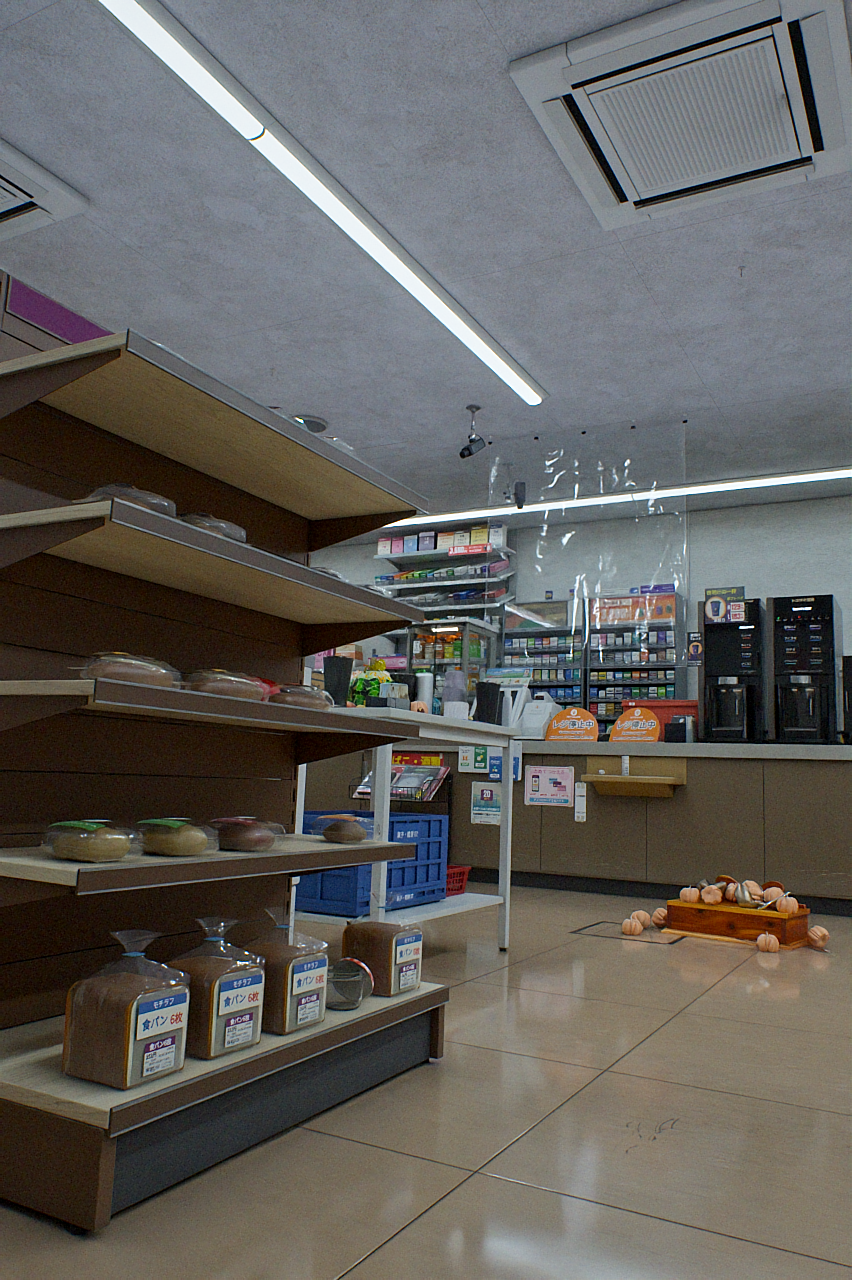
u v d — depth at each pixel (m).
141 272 4.097
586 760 5.149
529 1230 1.203
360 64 2.851
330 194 3.458
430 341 4.640
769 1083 1.851
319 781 5.958
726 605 4.988
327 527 2.231
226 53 2.827
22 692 1.338
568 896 4.852
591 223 3.614
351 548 8.767
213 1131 1.340
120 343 1.352
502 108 3.015
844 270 3.868
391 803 5.685
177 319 4.513
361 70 2.875
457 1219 1.226
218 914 1.925
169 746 1.823
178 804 1.838
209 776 1.919
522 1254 1.140
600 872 5.019
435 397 5.317
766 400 5.181
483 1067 1.885
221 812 1.945
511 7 2.619
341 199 3.498
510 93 2.948
